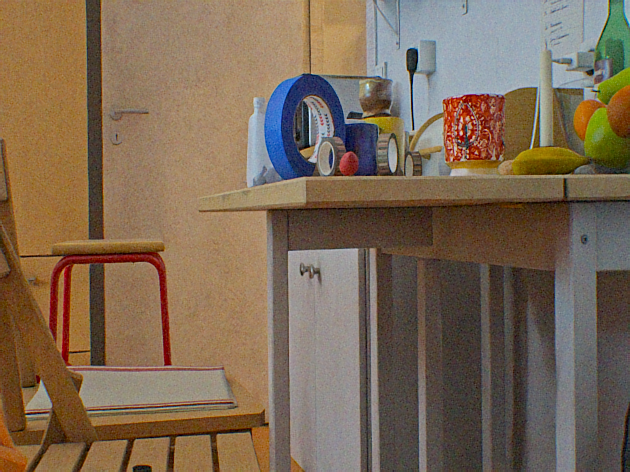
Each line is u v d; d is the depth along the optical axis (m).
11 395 1.214
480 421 1.907
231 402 1.359
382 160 0.978
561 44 1.638
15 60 2.748
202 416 1.294
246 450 1.101
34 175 2.767
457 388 1.889
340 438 1.956
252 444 1.129
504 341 1.873
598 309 1.535
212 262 3.359
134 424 1.260
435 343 1.419
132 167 3.262
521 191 0.975
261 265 3.421
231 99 3.381
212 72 3.357
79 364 2.813
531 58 1.747
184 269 3.325
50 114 2.782
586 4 1.558
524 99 1.481
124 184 3.253
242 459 1.060
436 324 1.419
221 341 3.372
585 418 1.038
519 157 1.153
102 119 3.229
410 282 1.853
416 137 1.777
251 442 1.140
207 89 3.351
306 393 2.241
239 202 1.242
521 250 1.166
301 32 3.469
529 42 1.754
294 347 2.358
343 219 1.326
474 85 1.997
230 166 3.380
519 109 1.479
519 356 1.811
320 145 1.034
